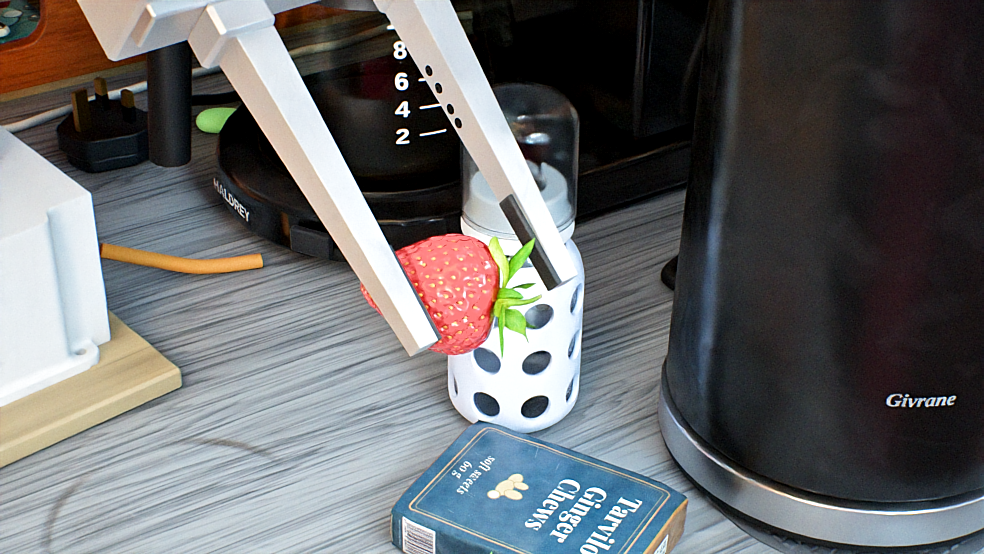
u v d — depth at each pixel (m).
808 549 0.637
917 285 0.570
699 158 0.615
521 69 0.921
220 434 0.693
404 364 0.737
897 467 0.609
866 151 0.550
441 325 0.489
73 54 0.955
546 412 0.686
